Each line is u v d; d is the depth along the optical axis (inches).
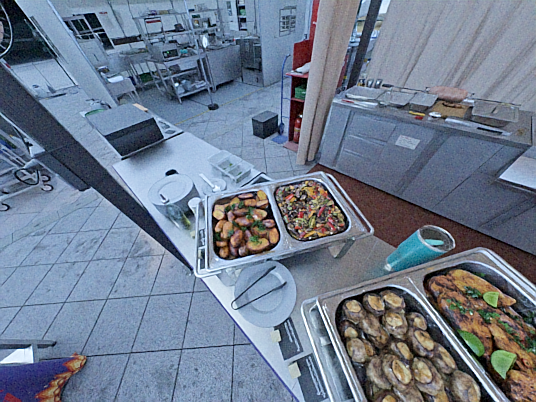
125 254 71.32
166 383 45.60
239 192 29.05
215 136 132.08
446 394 13.43
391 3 66.92
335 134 81.46
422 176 67.34
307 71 81.42
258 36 221.90
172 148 57.11
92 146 134.64
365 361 15.56
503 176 49.11
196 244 23.79
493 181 50.91
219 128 140.39
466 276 18.51
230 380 45.18
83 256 71.97
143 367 47.99
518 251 61.48
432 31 66.08
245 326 24.10
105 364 48.94
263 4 153.54
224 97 187.82
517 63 57.96
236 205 26.81
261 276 26.60
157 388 45.10
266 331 23.57
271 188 29.06
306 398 19.34
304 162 98.02
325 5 51.65
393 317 16.58
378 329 16.11
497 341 14.57
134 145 56.50
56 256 72.85
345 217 25.01
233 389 44.10
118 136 52.30
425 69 71.19
